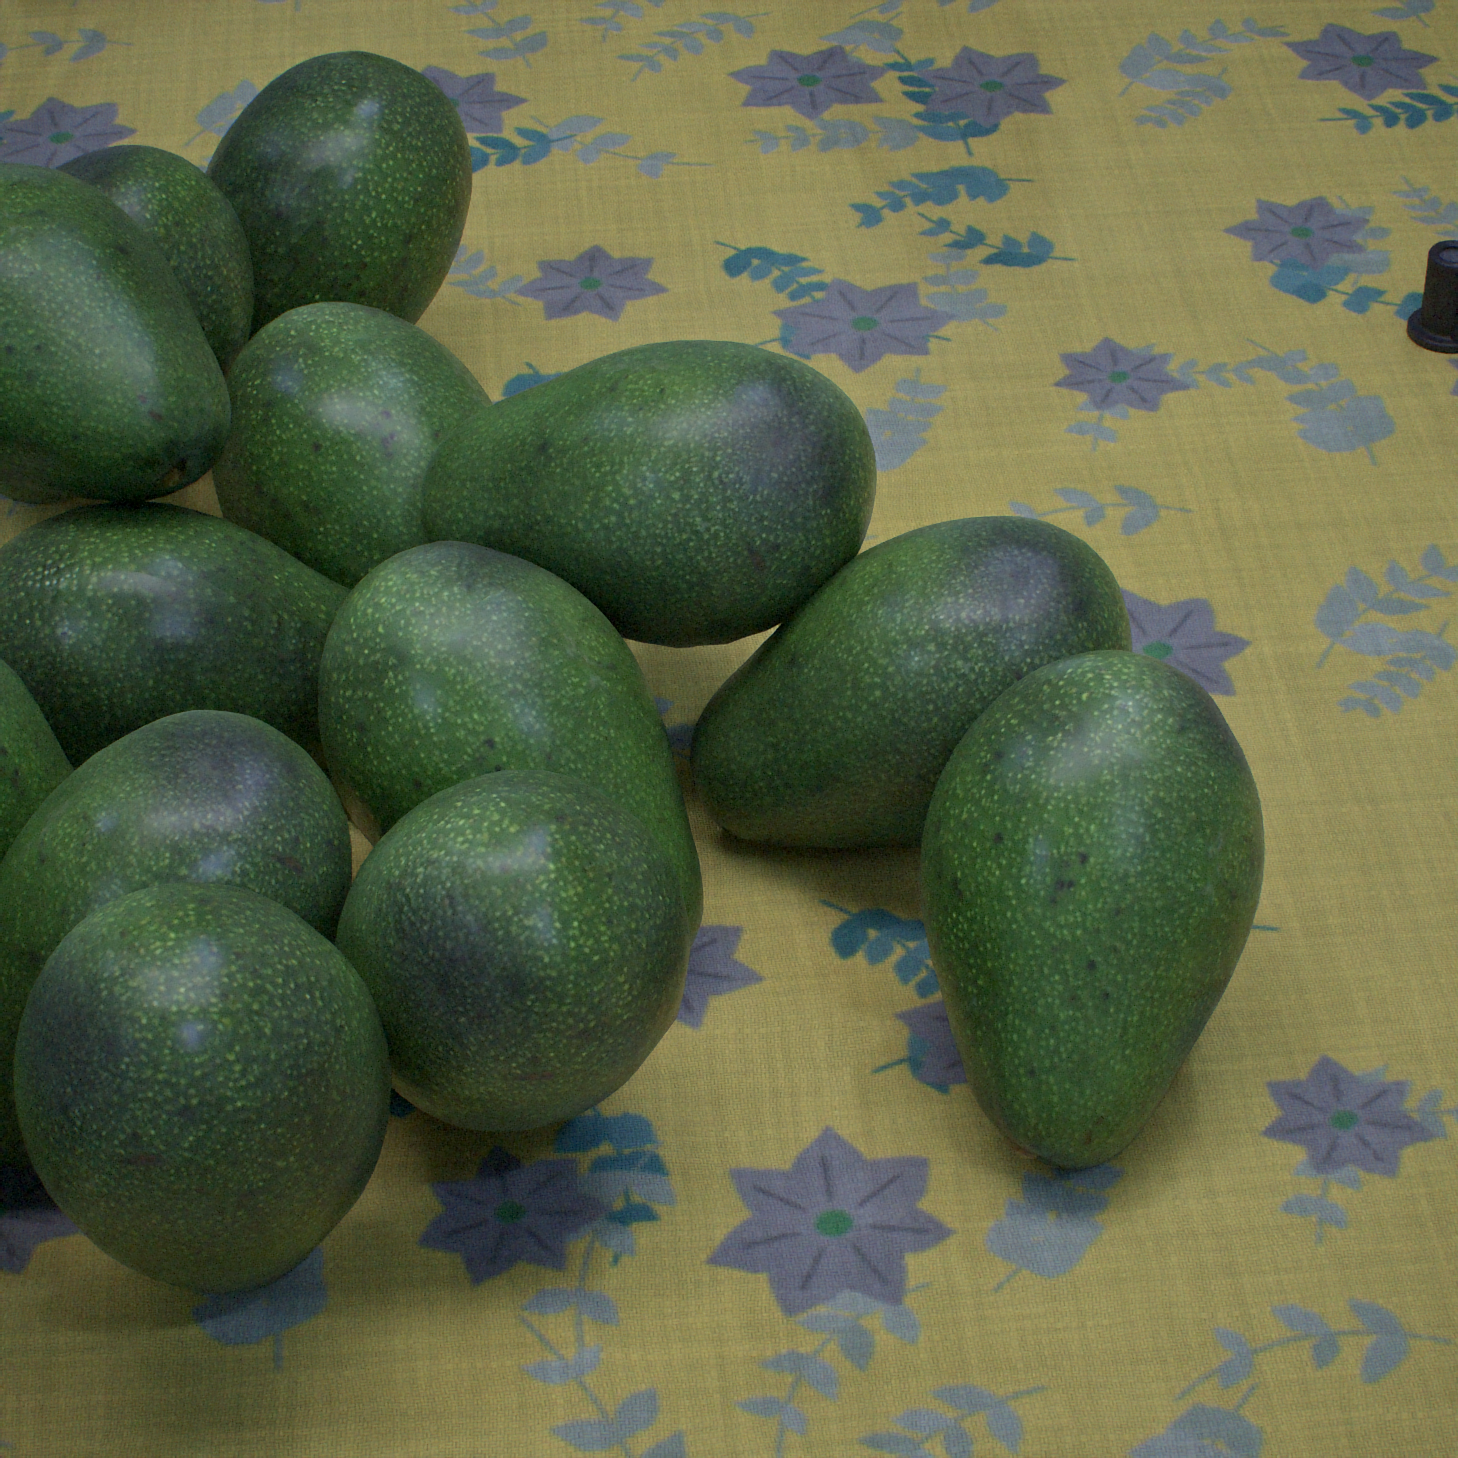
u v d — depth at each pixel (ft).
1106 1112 2.211
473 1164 2.295
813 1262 2.228
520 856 2.080
